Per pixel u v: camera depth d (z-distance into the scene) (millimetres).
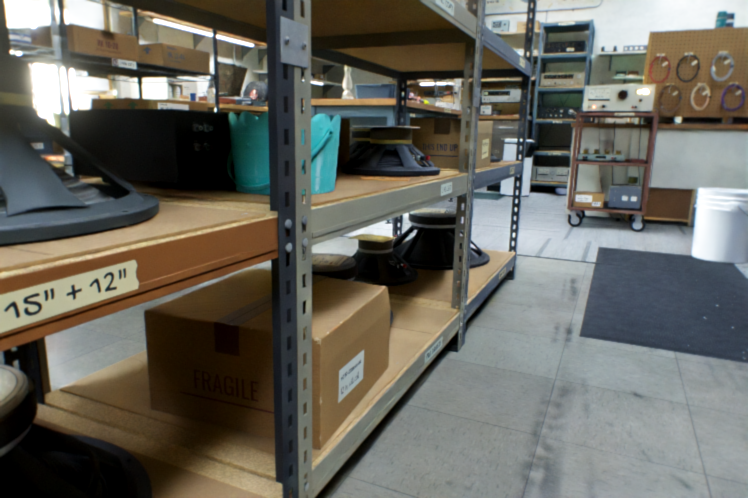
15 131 516
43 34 2237
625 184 3798
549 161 6590
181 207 687
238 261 598
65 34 2085
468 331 1755
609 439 1139
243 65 5941
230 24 1398
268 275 1180
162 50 2546
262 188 841
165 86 4368
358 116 3784
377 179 1163
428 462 1046
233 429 918
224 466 823
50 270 398
